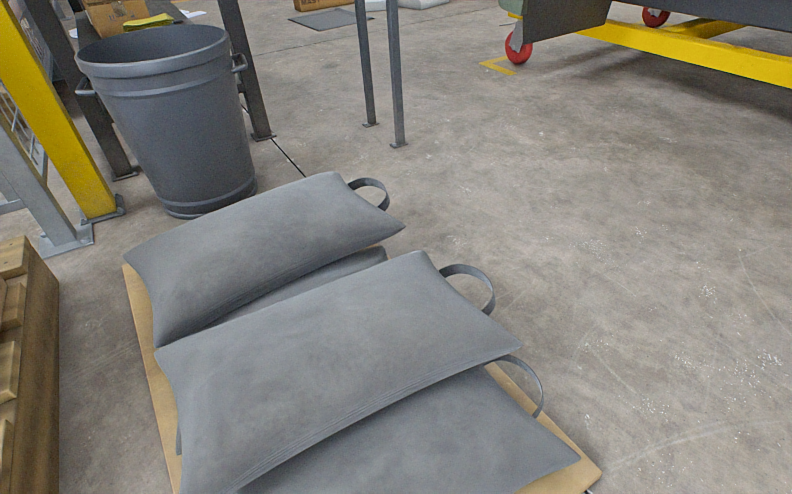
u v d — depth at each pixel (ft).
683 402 2.414
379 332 1.933
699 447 2.225
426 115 5.481
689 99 5.478
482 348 2.039
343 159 4.710
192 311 2.313
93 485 2.214
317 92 6.265
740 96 5.476
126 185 4.502
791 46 6.813
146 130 3.361
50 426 2.373
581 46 7.308
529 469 1.927
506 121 5.241
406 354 1.920
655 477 2.126
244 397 1.729
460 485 1.807
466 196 4.057
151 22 5.972
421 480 1.777
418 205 3.982
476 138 4.940
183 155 3.534
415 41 7.993
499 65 6.779
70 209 4.202
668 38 4.712
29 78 3.288
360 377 1.840
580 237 3.531
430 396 2.036
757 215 3.643
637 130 4.906
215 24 9.760
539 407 2.179
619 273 3.199
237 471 1.637
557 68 6.555
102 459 2.315
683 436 2.271
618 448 2.239
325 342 1.878
